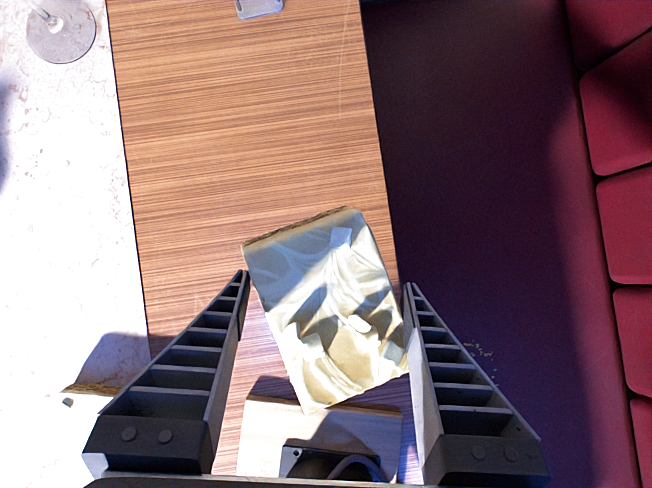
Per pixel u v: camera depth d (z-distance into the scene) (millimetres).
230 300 188
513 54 758
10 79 466
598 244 752
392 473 446
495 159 752
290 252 197
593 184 759
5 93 466
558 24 761
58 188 463
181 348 163
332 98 473
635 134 637
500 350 742
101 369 458
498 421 158
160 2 473
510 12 761
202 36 472
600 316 746
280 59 473
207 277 464
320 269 199
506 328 743
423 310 202
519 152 753
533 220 750
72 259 461
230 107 471
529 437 150
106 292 461
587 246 750
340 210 217
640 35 626
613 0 642
